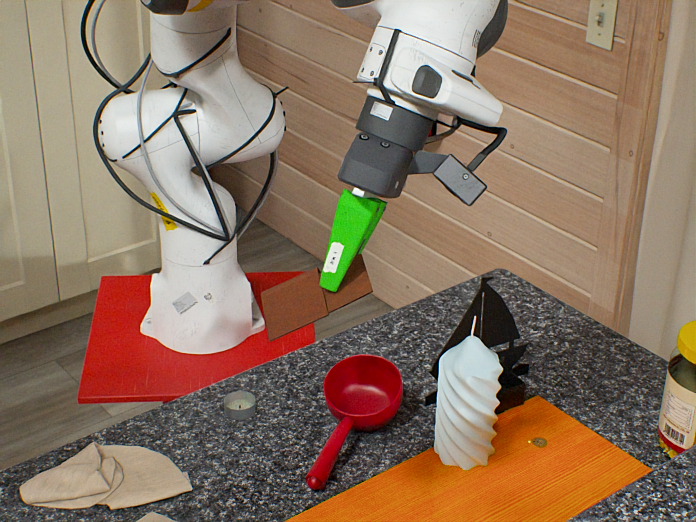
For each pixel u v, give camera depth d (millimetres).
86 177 3096
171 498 1316
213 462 1371
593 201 2663
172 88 1670
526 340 1601
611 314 2698
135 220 3246
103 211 3170
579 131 2635
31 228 3047
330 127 3382
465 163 2968
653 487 1040
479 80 2841
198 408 1459
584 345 1593
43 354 3174
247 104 1639
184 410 1455
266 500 1316
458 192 1004
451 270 3136
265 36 3508
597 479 1353
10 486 1329
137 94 1649
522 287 1721
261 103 1660
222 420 1439
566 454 1391
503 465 1372
